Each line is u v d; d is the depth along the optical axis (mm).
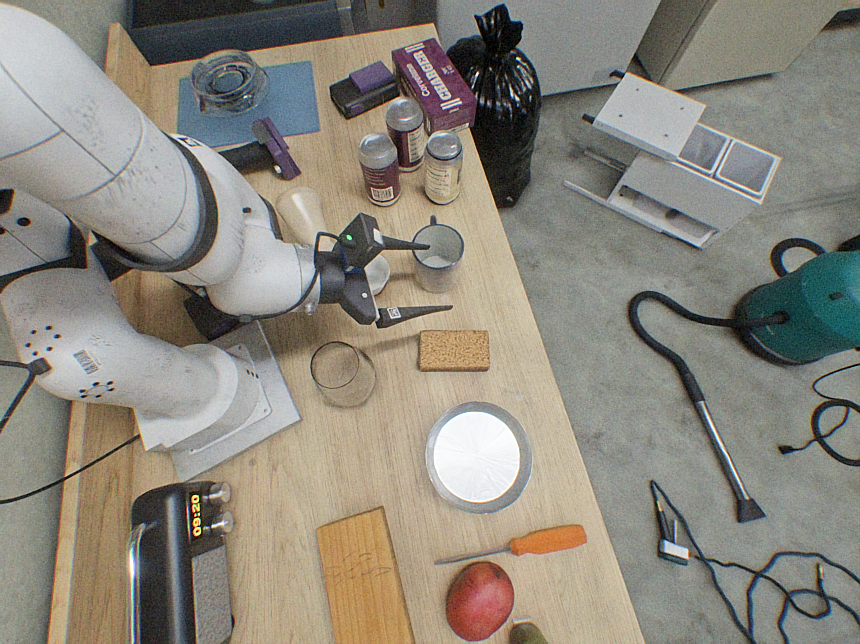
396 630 457
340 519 524
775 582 1267
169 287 659
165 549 419
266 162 719
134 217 234
